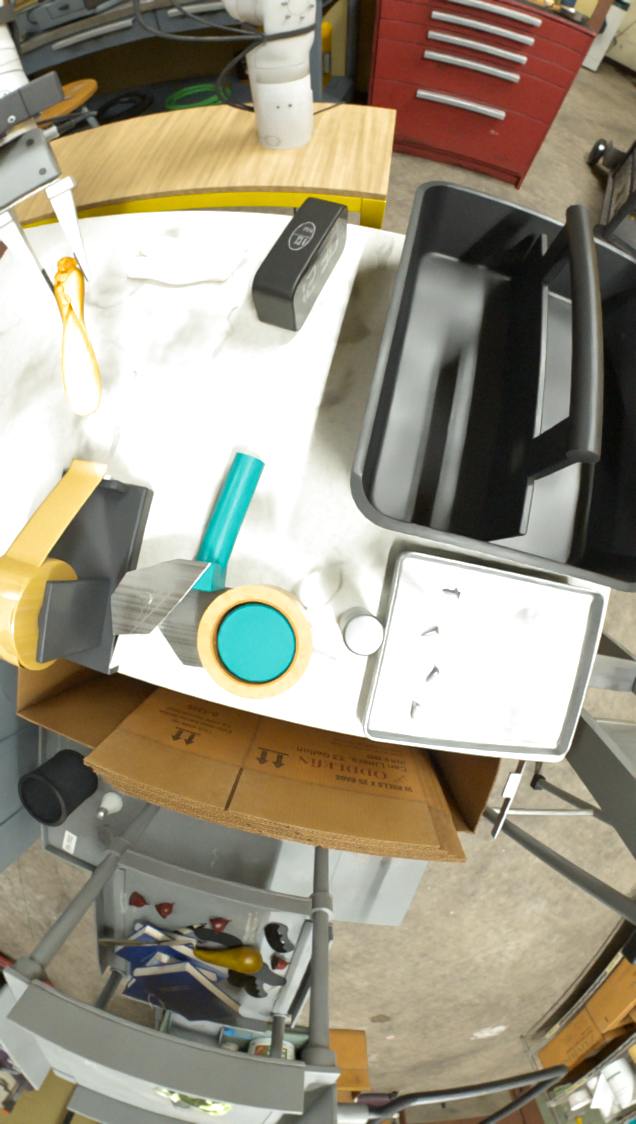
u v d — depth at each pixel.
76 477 0.352
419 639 0.408
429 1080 1.090
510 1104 0.202
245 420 0.415
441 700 0.407
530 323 0.343
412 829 0.615
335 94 0.986
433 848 0.577
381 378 0.305
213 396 0.416
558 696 0.406
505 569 0.412
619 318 0.369
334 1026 1.109
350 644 0.334
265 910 0.577
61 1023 0.200
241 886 0.579
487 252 0.388
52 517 0.320
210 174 0.466
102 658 0.388
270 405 0.415
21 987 0.234
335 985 1.116
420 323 0.413
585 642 0.406
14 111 0.096
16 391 0.416
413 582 0.409
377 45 0.627
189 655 0.408
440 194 0.322
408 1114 0.898
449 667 0.407
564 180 1.184
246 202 0.506
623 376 0.365
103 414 0.415
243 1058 0.237
